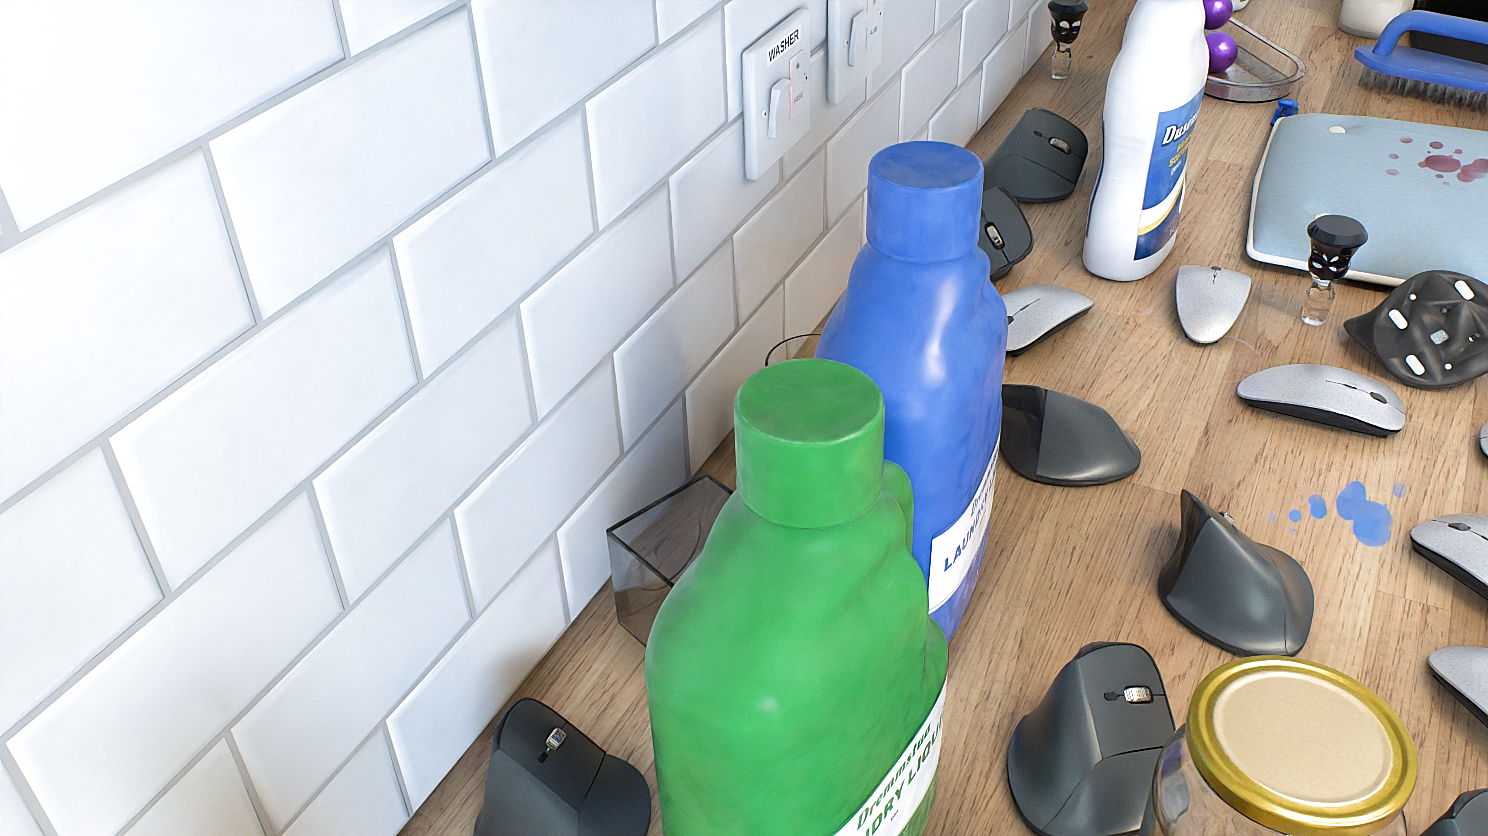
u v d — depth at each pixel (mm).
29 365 406
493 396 646
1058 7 1366
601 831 643
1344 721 515
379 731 632
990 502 778
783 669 481
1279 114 1315
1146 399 950
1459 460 883
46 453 420
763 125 821
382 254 543
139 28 411
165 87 425
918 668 552
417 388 591
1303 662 540
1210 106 1352
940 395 631
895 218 630
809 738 491
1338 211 1098
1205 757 504
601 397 745
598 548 790
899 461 648
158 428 459
